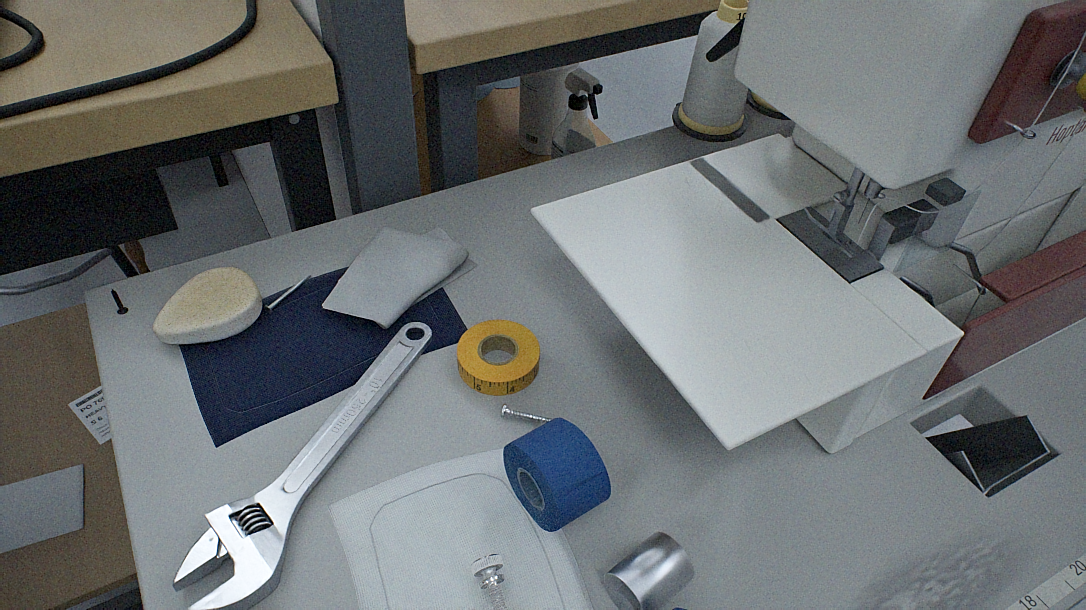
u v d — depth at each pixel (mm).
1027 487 530
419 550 475
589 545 484
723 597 464
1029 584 480
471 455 526
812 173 612
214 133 650
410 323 600
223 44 615
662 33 817
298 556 470
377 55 635
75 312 1351
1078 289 562
